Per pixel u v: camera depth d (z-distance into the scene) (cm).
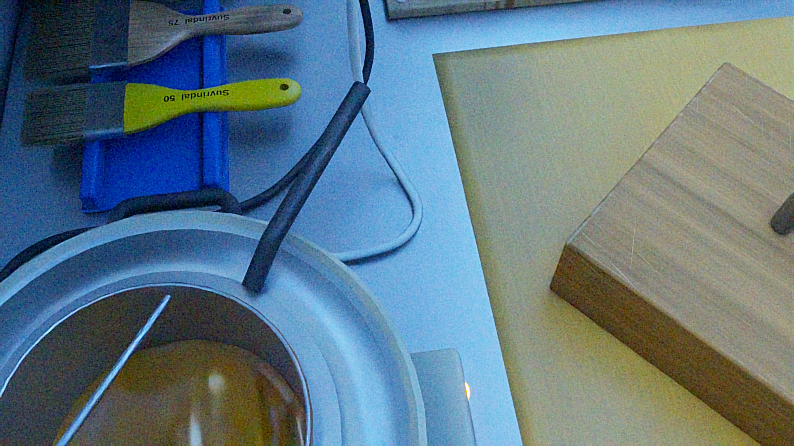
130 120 58.2
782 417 44.8
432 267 55.4
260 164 60.0
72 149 60.9
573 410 49.9
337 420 33.9
